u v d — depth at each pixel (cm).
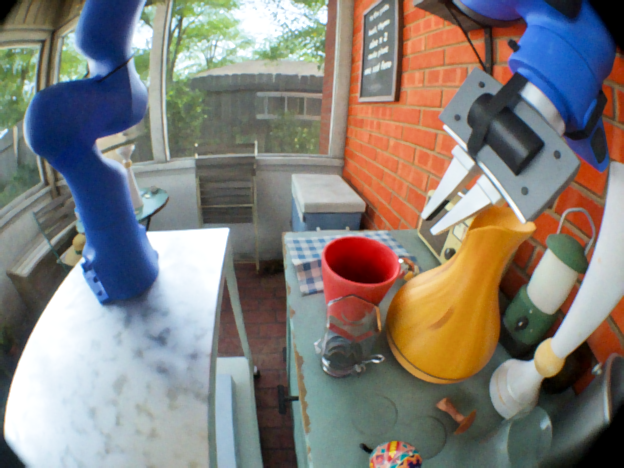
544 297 18.3
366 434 16.9
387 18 65.5
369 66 92.5
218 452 42.4
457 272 19.9
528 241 29.9
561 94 5.9
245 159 138.8
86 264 30.8
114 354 22.5
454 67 43.3
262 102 329.6
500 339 24.6
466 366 16.9
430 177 63.7
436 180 60.8
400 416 18.4
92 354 20.8
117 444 11.2
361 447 15.3
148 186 141.3
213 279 40.4
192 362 25.1
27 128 10.7
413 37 56.4
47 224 76.5
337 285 27.1
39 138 12.8
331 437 16.9
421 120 64.4
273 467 56.6
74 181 21.6
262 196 158.2
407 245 51.3
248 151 145.3
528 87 8.4
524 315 20.8
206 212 147.3
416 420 17.5
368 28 84.4
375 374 23.9
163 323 29.9
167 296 35.1
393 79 72.6
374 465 11.2
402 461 10.1
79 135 18.4
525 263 30.4
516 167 10.8
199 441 15.7
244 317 131.6
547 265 18.6
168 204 150.6
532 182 10.3
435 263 45.0
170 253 46.2
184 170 140.1
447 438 14.3
